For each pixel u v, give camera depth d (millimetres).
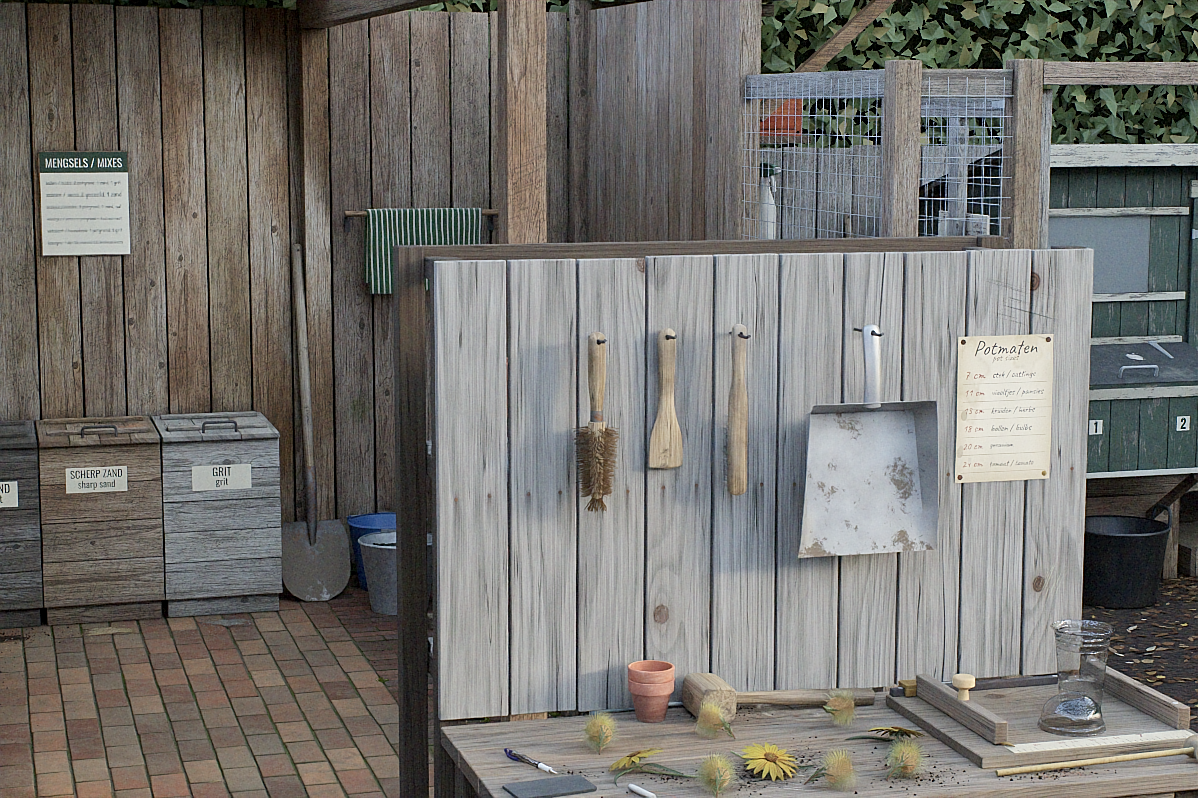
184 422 7526
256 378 7793
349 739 5935
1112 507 7829
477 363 3224
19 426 7428
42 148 7476
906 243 3751
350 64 7735
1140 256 8654
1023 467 3503
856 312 3386
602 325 3271
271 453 7326
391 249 7764
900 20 8580
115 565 7230
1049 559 3542
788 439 3383
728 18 6412
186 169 7623
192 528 7285
